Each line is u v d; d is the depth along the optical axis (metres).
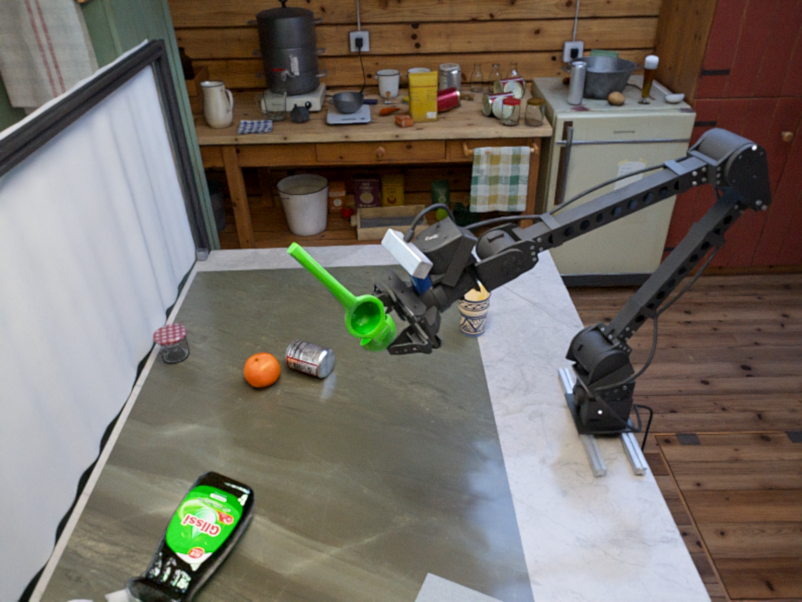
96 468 1.163
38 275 1.031
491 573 0.966
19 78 1.679
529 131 2.461
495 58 2.933
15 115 1.792
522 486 1.105
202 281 1.713
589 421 1.178
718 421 2.200
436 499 1.085
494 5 2.805
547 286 1.653
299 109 2.544
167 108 1.593
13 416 0.942
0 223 0.924
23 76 1.678
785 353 2.506
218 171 3.257
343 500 1.088
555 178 2.579
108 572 0.982
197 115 2.702
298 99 2.654
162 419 1.266
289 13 2.499
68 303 1.117
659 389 2.346
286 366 1.398
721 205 1.026
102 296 1.237
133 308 1.384
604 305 2.820
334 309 1.584
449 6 2.806
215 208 2.943
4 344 0.919
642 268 2.825
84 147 1.187
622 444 1.176
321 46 2.899
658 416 2.227
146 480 1.135
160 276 1.559
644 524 1.034
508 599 0.930
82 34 1.611
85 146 1.191
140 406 1.300
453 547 1.005
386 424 1.240
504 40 2.888
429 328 0.890
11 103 1.714
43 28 1.608
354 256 1.812
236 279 1.717
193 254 1.804
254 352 1.443
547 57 2.931
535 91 2.838
